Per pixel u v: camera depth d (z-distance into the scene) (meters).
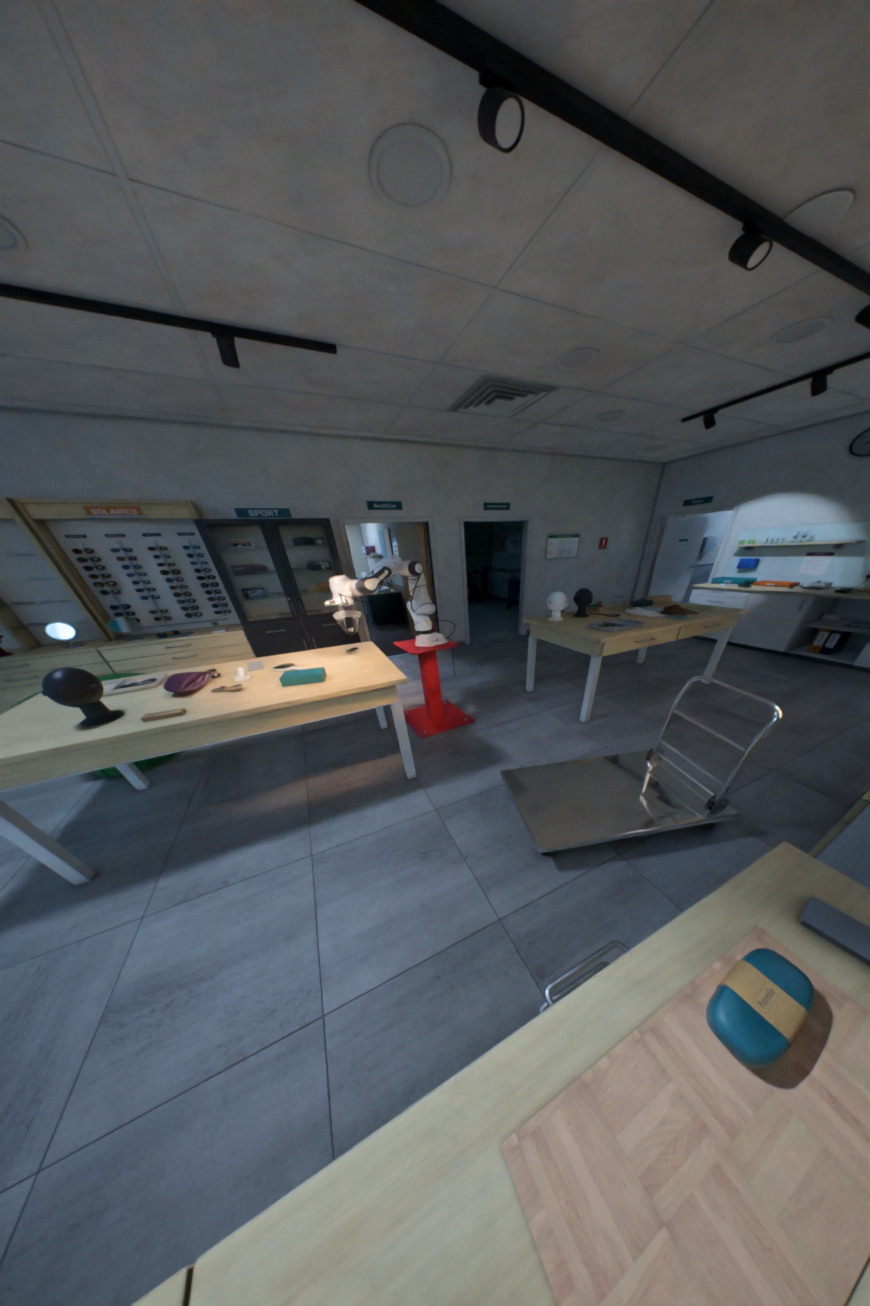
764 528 3.654
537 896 1.197
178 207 0.949
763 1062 0.353
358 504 3.103
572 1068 0.375
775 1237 0.279
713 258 1.211
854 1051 0.376
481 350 1.703
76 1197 0.667
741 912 0.523
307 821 1.589
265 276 1.195
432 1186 0.310
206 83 0.706
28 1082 0.820
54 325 1.383
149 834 1.558
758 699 1.188
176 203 0.938
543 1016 0.418
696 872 1.255
